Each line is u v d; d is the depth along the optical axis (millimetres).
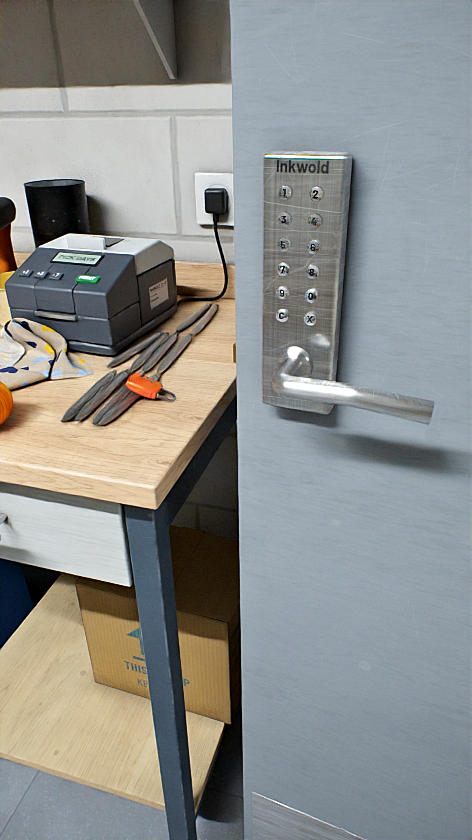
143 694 1124
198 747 1042
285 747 801
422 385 488
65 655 1219
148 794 972
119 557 654
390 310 470
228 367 796
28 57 988
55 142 1045
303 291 468
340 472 560
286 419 557
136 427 653
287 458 577
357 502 568
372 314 478
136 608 1005
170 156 997
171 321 964
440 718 658
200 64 917
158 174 1018
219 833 1108
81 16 934
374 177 430
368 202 440
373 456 538
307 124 431
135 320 861
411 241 440
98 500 621
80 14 933
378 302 471
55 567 696
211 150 973
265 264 471
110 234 1097
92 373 780
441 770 698
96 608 1045
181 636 1002
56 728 1077
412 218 433
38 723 1086
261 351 534
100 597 1026
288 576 650
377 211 440
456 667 615
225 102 932
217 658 999
